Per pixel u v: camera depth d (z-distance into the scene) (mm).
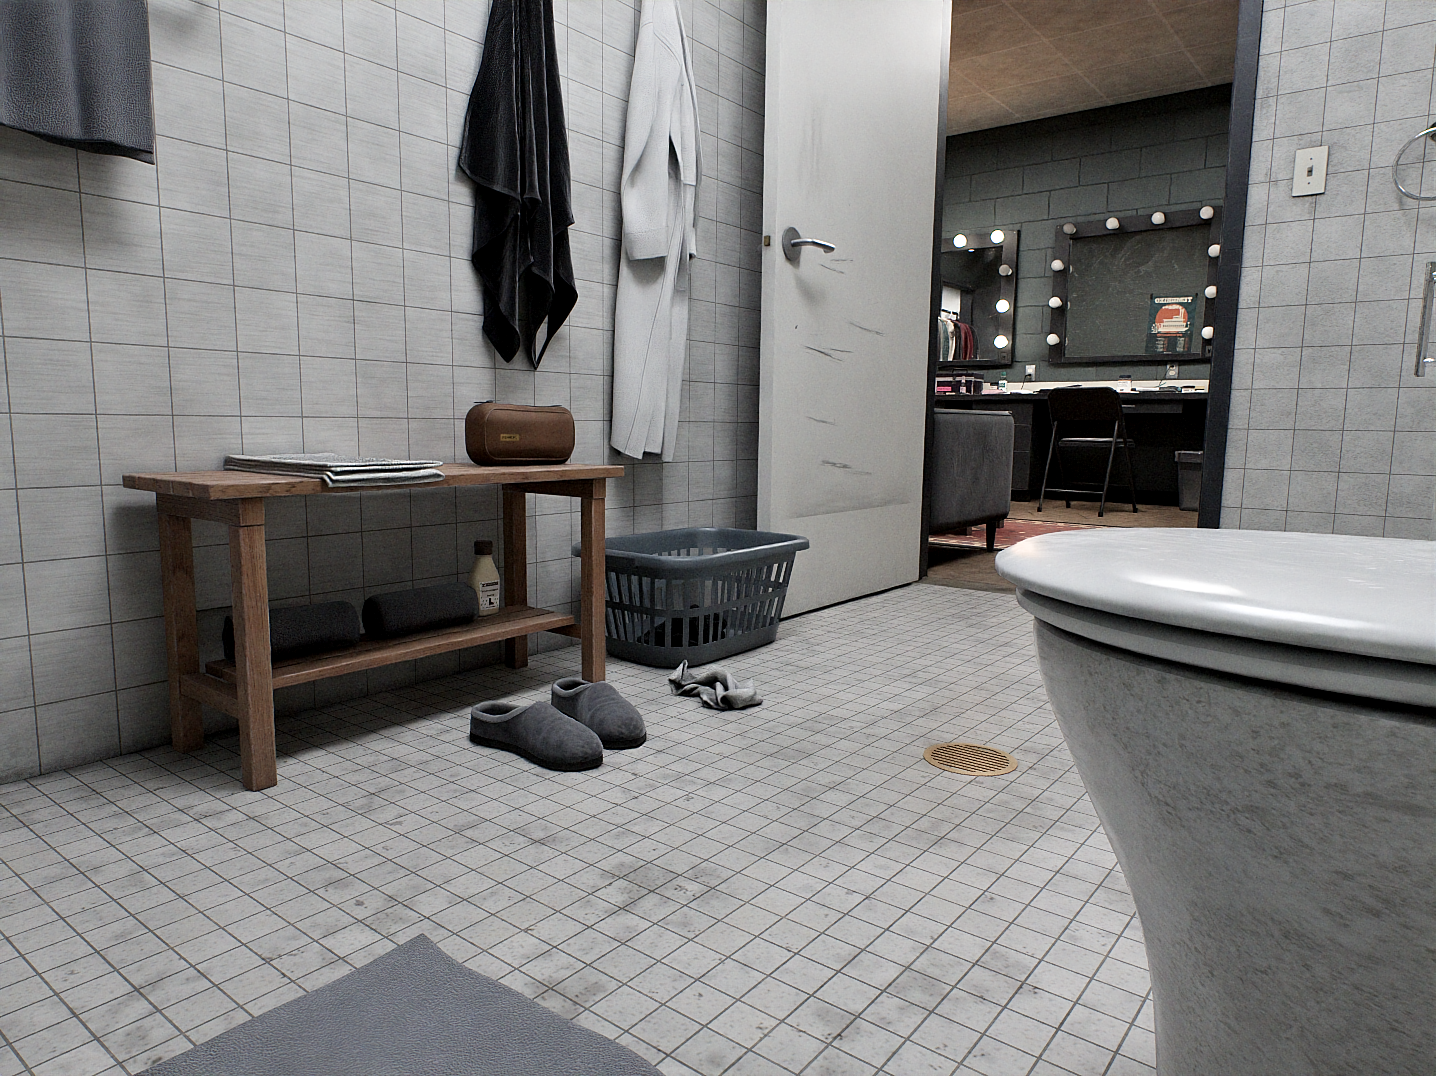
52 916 1007
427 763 1467
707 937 983
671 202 2229
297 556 1681
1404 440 2326
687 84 2200
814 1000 878
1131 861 601
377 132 1728
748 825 1257
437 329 1867
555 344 2113
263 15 1550
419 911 1027
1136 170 6381
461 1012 843
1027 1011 866
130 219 1424
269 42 1561
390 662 1559
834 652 2210
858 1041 821
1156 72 5833
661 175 2160
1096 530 763
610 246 2219
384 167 1745
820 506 2636
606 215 2200
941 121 3076
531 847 1184
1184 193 6213
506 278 1916
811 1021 847
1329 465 2429
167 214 1464
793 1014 857
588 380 2203
